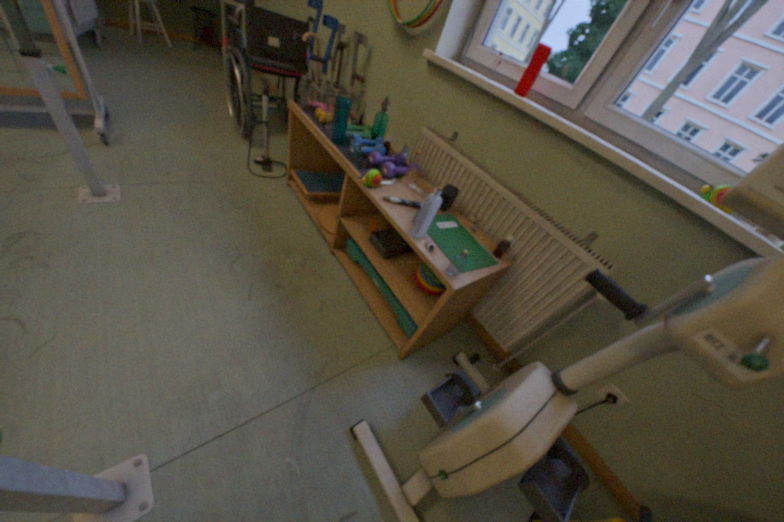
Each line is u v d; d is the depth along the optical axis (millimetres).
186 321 995
